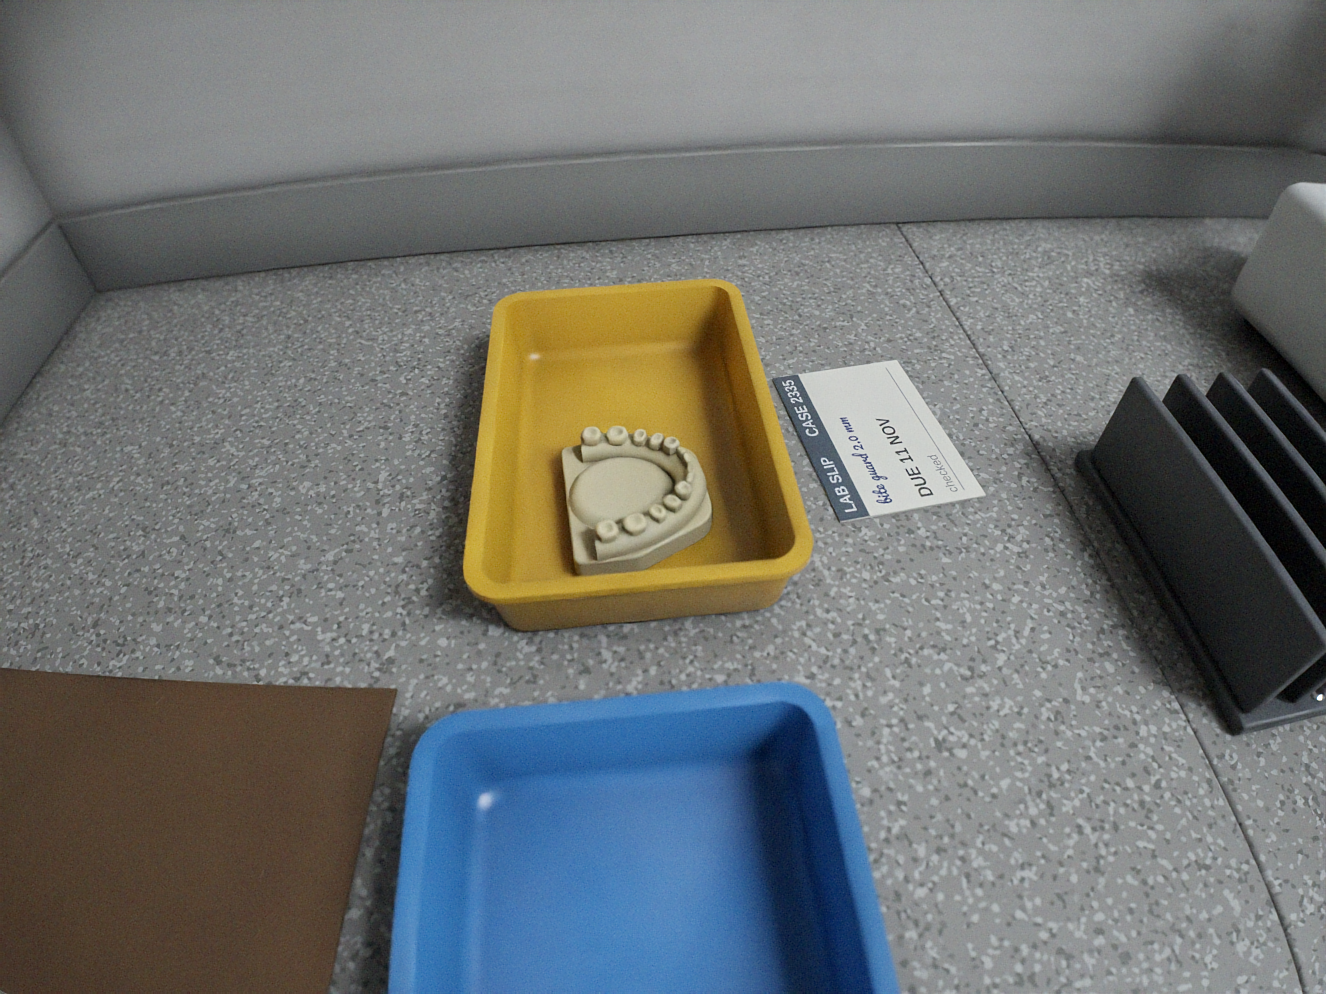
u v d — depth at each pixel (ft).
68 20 1.208
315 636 0.976
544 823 0.794
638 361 1.348
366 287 1.568
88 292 1.579
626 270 1.587
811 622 0.978
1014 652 0.938
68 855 0.758
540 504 1.114
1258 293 1.330
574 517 1.044
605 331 1.335
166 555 1.074
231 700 0.903
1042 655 0.934
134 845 0.772
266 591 1.028
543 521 1.091
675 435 1.212
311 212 1.542
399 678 0.933
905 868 0.763
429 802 0.694
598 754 0.798
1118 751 0.839
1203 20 1.414
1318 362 1.204
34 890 0.724
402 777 0.844
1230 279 1.550
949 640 0.954
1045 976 0.680
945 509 1.107
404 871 0.647
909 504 1.110
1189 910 0.709
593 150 1.554
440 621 0.991
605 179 1.562
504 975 0.689
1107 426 1.085
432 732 0.741
